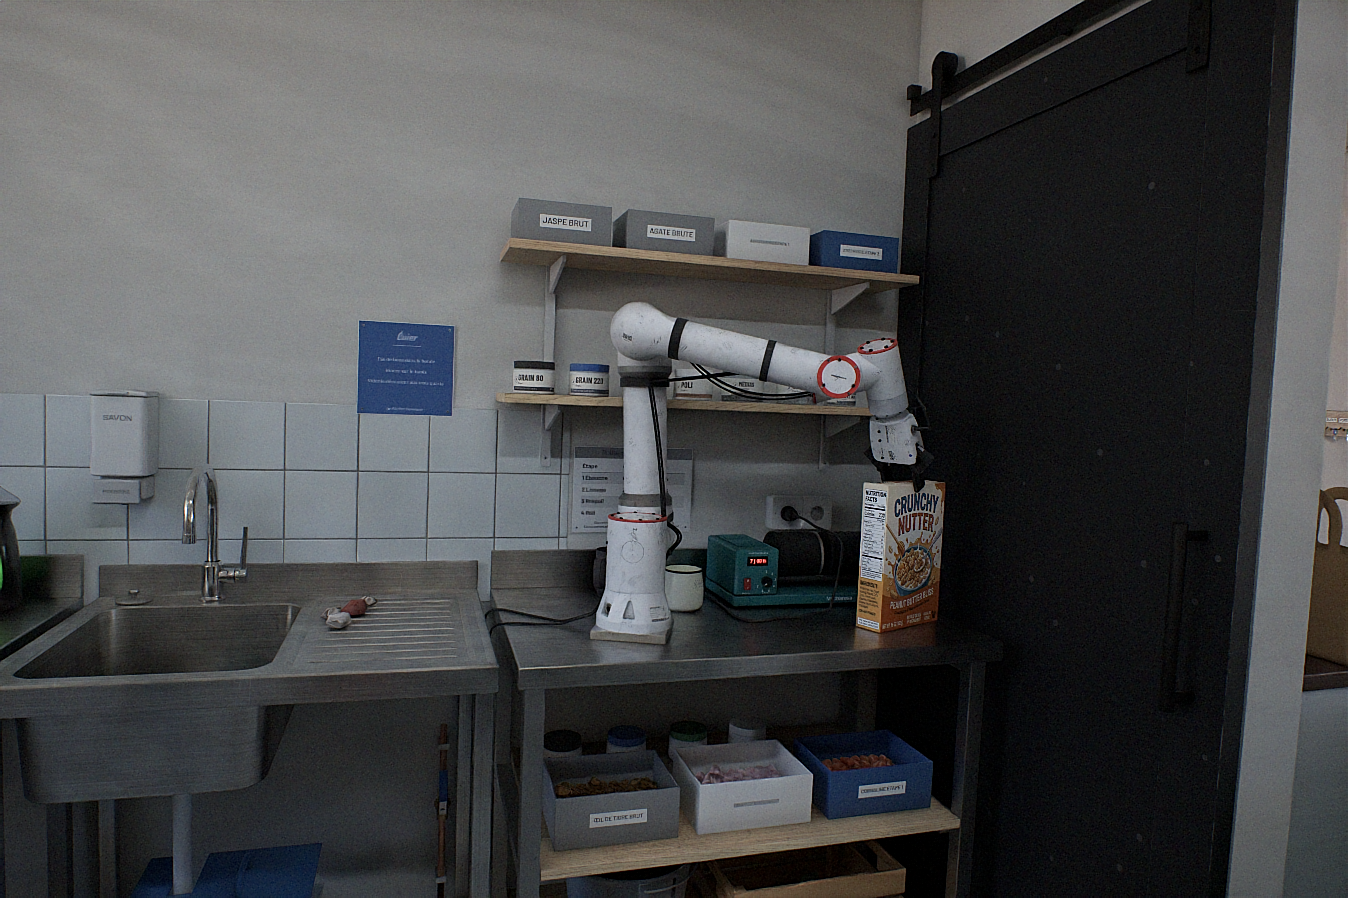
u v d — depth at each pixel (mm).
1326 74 1266
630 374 1724
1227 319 1287
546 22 1939
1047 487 1666
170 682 1277
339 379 1862
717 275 2006
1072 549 1598
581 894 1648
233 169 1774
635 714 2111
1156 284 1425
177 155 1742
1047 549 1662
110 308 1726
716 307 2103
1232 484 1273
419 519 1928
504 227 1943
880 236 2001
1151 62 1432
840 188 2178
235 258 1787
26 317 1683
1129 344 1478
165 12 1718
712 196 2081
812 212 2160
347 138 1834
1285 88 1231
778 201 2131
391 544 1914
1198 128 1350
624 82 2000
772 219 2130
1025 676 1712
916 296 2111
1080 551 1578
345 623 1612
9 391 1683
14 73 1649
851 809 1716
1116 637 1490
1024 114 1740
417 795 1970
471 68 1899
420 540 1931
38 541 1713
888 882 1792
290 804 1890
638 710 2113
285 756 1880
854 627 1756
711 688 2166
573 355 2008
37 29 1655
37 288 1686
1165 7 1405
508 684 1942
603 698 2085
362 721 1924
